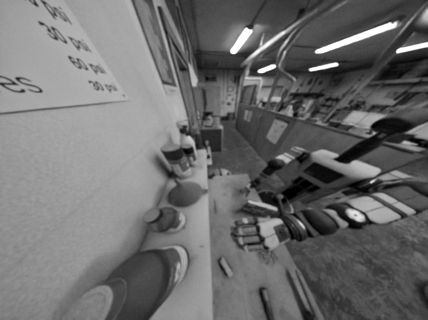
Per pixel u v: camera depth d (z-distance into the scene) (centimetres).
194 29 170.1
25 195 9.9
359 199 23.6
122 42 24.6
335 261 99.9
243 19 145.8
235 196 76.6
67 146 13.2
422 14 53.8
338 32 173.7
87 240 14.1
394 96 354.3
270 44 165.0
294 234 20.4
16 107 9.8
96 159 16.3
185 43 134.4
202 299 17.5
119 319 8.6
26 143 10.2
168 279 12.5
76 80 14.6
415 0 113.6
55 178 11.9
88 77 16.2
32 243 10.0
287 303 37.7
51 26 12.7
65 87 13.4
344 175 48.8
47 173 11.3
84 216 14.1
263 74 475.4
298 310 36.5
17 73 10.0
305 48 235.8
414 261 100.4
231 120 605.4
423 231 122.7
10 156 9.3
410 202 21.9
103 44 19.6
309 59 309.8
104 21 20.4
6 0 9.8
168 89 52.6
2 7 9.6
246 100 337.3
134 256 13.2
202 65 386.3
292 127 156.0
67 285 11.9
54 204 11.6
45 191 11.1
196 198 32.6
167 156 29.9
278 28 165.0
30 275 9.7
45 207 11.0
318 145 121.5
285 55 159.0
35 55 11.2
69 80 13.9
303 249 107.3
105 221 16.7
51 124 12.0
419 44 207.3
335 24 154.0
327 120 120.7
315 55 277.4
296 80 510.8
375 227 125.9
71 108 14.0
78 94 14.7
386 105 364.8
